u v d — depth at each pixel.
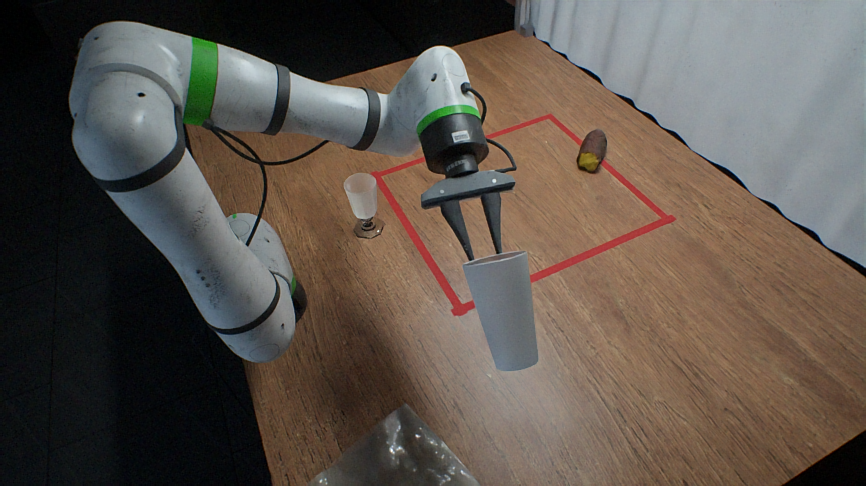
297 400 0.992
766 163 1.251
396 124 0.867
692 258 1.182
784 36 1.119
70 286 2.320
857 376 0.966
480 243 1.246
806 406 0.932
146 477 1.725
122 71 0.599
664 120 1.512
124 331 2.137
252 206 1.379
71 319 2.193
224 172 1.485
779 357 1.002
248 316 0.781
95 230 2.564
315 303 1.148
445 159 0.776
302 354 1.061
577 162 1.401
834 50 1.024
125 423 1.859
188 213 0.633
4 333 2.160
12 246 2.517
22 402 1.937
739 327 1.052
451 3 2.673
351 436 0.938
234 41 3.921
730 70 1.254
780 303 1.086
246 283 0.756
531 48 1.894
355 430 0.946
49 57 3.907
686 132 1.463
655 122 1.633
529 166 1.434
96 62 0.593
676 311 1.086
